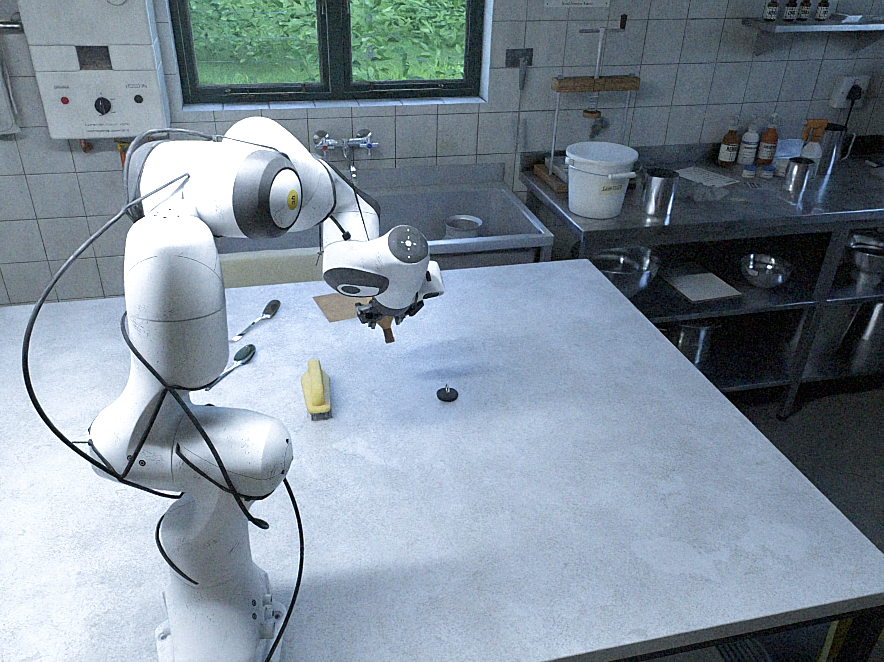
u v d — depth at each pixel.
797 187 2.646
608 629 1.123
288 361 1.748
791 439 2.882
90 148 2.400
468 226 2.584
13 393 1.611
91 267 2.618
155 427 0.887
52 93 2.151
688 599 1.176
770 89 2.895
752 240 3.234
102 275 2.641
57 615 1.122
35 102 2.324
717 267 2.946
